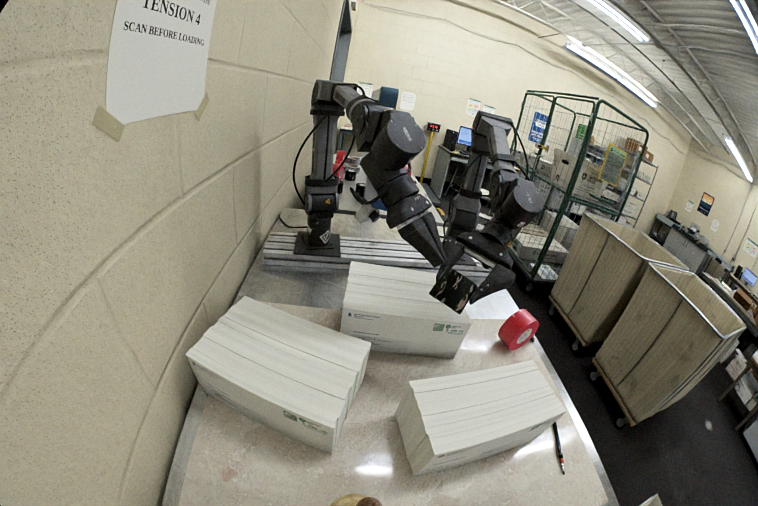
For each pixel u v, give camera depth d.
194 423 0.340
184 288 0.385
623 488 0.821
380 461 0.364
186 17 0.216
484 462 0.374
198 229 0.419
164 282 0.324
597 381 1.461
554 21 2.927
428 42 3.452
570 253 1.862
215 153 0.434
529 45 3.442
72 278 0.150
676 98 2.996
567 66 3.600
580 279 1.743
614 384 1.271
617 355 1.293
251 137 0.602
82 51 0.096
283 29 0.594
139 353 0.258
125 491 0.161
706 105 2.268
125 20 0.125
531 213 0.410
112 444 0.170
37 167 0.093
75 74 0.101
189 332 0.404
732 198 3.123
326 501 0.294
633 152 4.012
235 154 0.528
